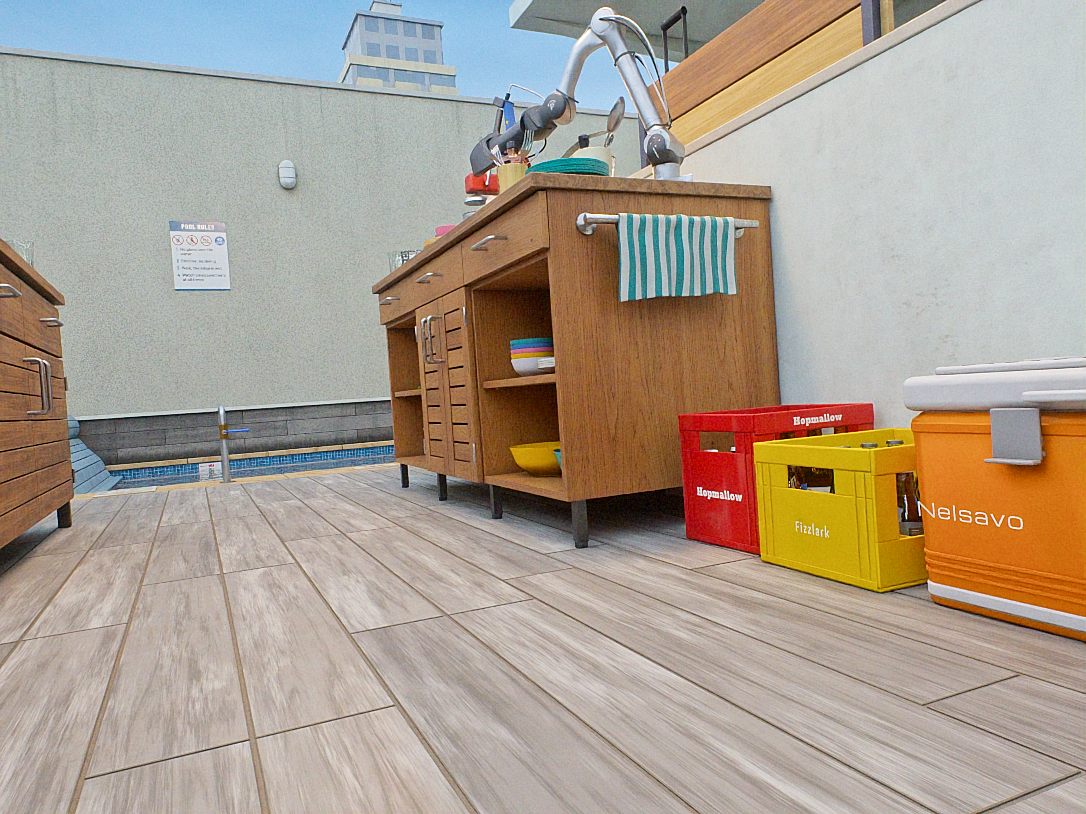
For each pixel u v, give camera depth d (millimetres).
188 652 1091
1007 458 945
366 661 1005
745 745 702
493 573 1442
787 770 653
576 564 1470
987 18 1325
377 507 2464
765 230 1825
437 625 1136
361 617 1206
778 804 603
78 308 5748
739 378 1791
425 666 965
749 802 608
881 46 1517
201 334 6087
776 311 1839
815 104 1685
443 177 6908
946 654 892
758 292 1815
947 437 1032
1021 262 1300
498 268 1815
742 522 1475
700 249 1681
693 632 1025
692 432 1595
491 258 1849
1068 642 906
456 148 6960
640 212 1683
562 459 1614
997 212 1331
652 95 2481
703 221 1681
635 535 1715
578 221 1614
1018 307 1309
